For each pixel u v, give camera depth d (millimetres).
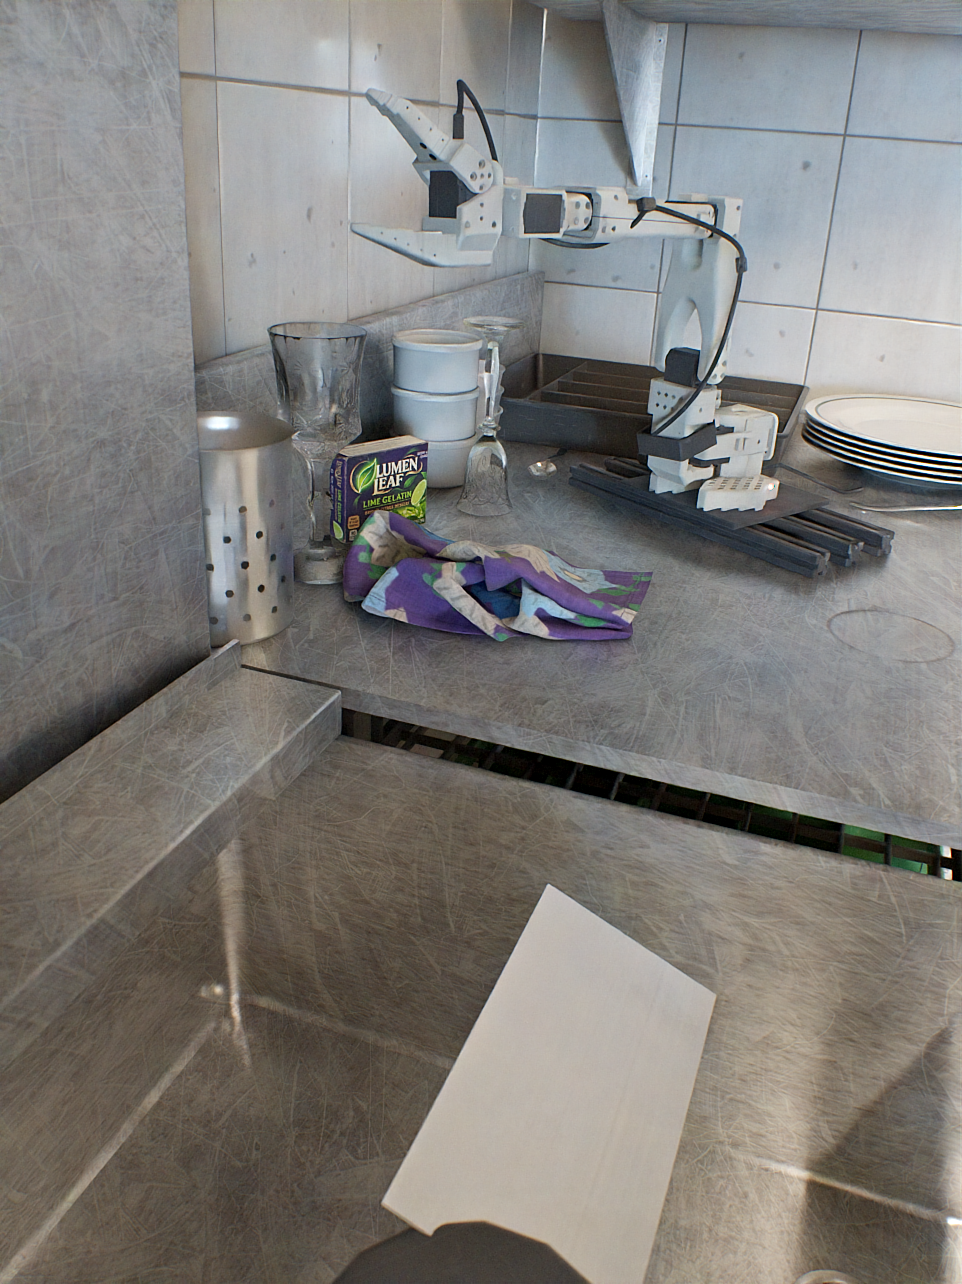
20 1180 567
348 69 894
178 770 554
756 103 1261
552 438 1164
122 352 530
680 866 597
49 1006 428
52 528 508
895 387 1330
